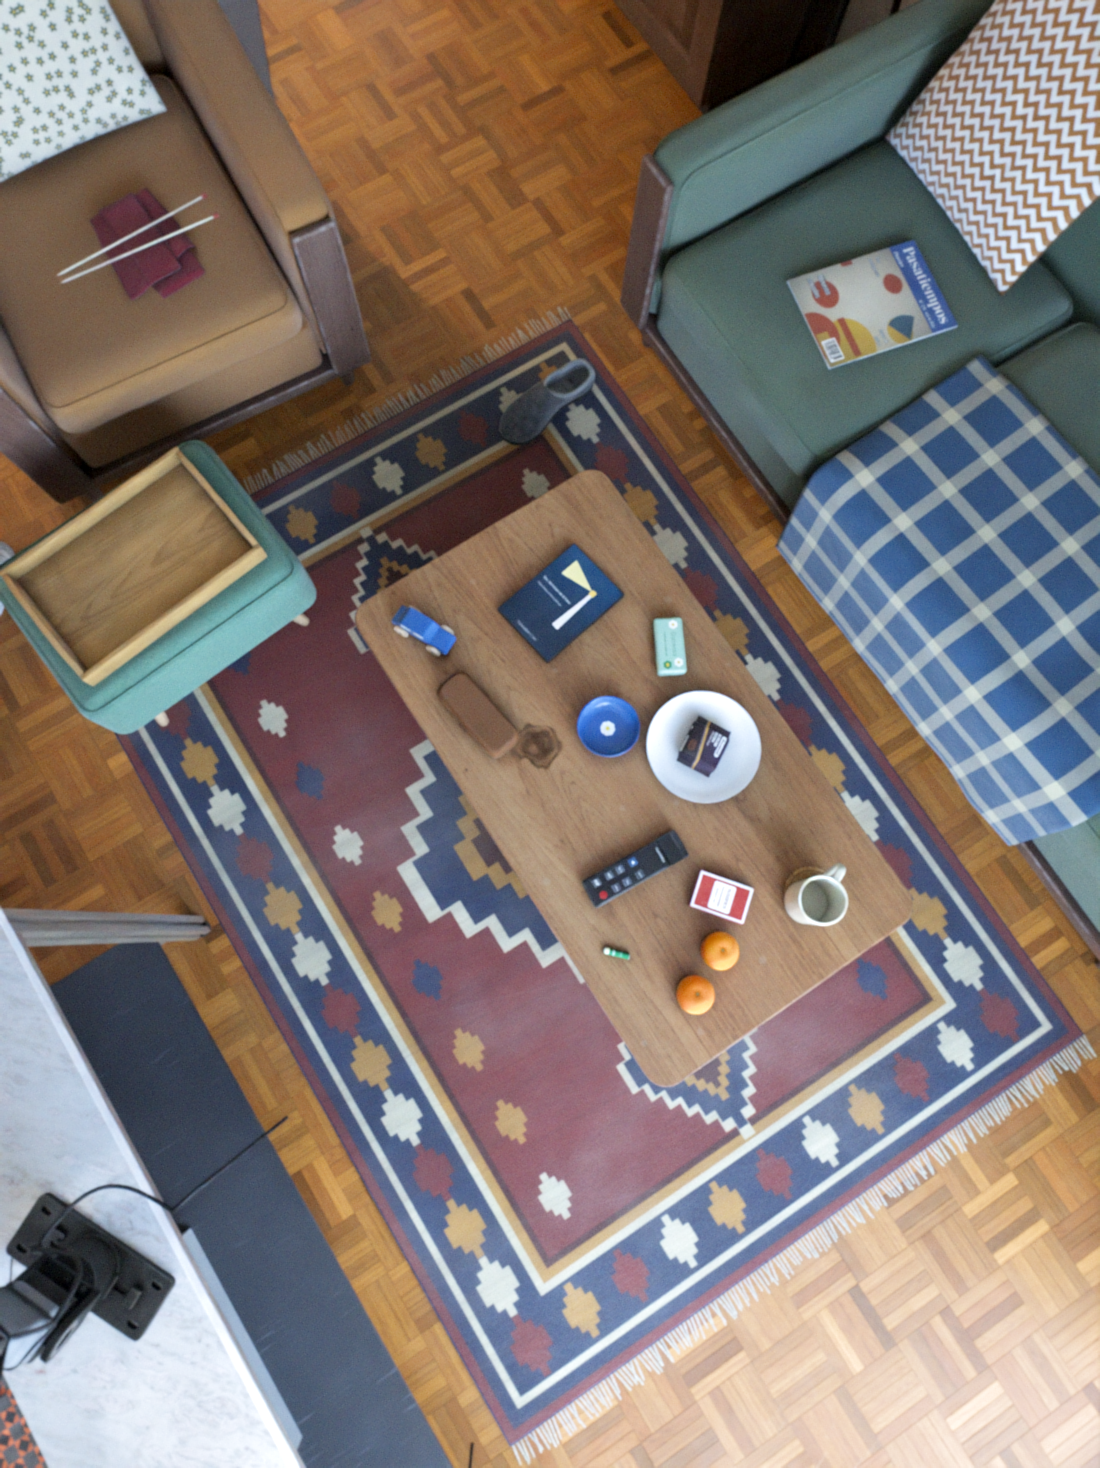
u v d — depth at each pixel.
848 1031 1.977
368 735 2.094
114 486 2.215
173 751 2.081
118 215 1.843
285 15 2.501
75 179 1.891
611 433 2.255
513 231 2.374
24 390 1.798
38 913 1.312
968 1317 1.872
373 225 2.372
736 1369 1.848
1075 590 1.727
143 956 1.771
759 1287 1.876
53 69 1.742
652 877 1.622
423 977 1.988
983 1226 1.907
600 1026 1.972
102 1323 1.087
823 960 1.597
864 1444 1.824
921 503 1.758
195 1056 1.736
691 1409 1.832
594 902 1.592
